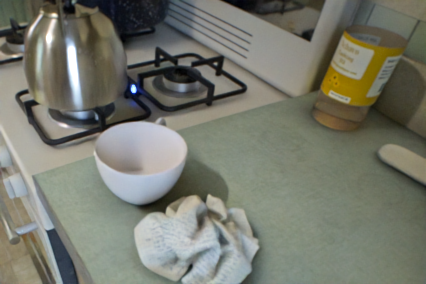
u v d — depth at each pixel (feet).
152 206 1.365
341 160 1.573
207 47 2.679
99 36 1.581
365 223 1.329
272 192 1.426
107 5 2.285
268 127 1.726
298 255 1.226
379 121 1.798
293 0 1.851
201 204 1.087
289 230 1.298
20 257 5.015
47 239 1.936
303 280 1.161
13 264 4.939
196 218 1.048
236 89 2.252
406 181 1.493
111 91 1.776
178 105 2.001
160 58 2.405
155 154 1.419
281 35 2.022
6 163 2.026
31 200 1.893
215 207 1.242
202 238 1.023
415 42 1.608
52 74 1.634
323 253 1.233
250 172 1.503
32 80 1.716
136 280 1.154
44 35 1.550
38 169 1.718
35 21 1.584
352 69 1.483
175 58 2.216
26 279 4.786
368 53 1.405
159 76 2.324
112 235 1.272
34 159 1.768
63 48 1.556
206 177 1.477
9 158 2.011
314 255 1.227
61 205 1.365
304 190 1.438
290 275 1.173
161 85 2.240
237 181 1.464
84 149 1.820
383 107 1.826
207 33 2.566
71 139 1.808
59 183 1.445
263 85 2.297
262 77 2.298
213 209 1.249
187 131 1.689
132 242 1.253
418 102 1.662
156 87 2.227
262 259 1.213
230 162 1.543
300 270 1.186
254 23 2.154
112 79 1.730
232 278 1.077
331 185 1.462
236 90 2.129
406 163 1.533
